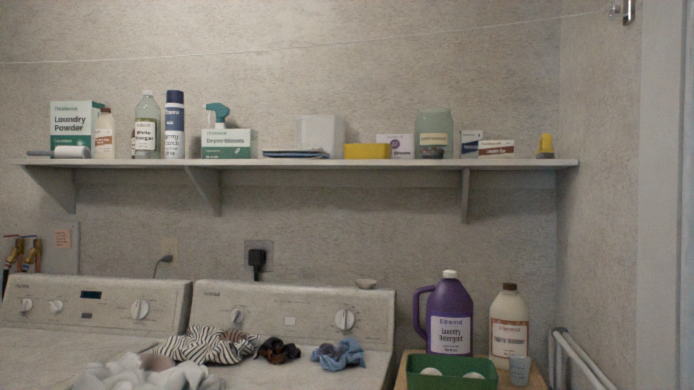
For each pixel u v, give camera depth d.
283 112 1.782
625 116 1.014
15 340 1.532
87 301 1.667
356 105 1.729
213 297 1.623
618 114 1.054
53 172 1.836
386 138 1.643
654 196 0.661
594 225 1.207
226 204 1.827
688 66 0.586
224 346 1.350
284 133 1.782
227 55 1.823
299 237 1.773
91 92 1.934
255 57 1.802
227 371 1.303
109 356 1.390
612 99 1.093
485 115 1.644
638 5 0.959
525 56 1.619
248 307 1.593
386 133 1.709
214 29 1.832
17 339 1.542
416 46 1.687
